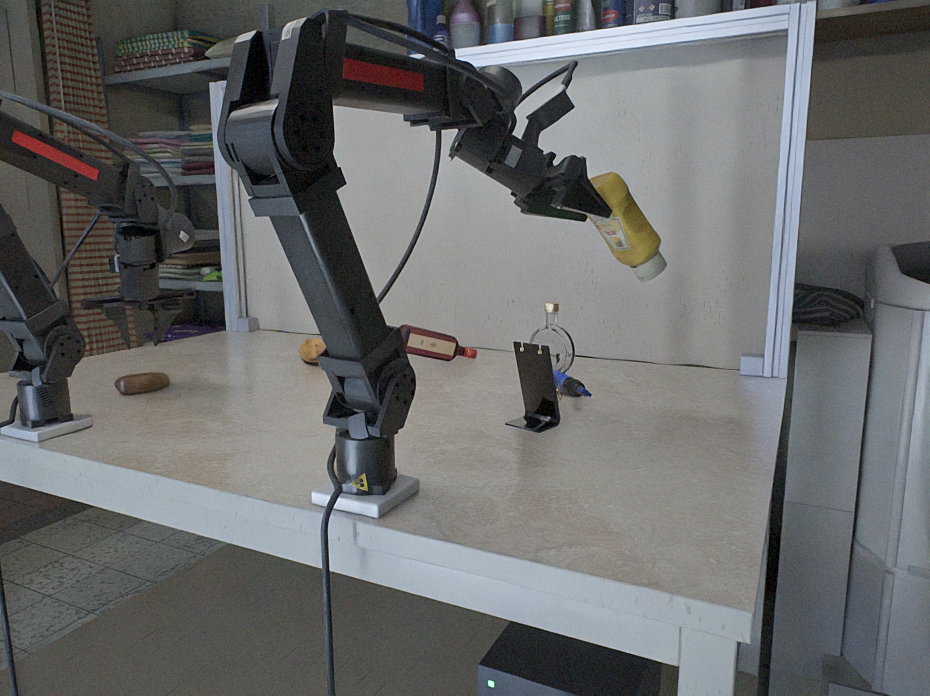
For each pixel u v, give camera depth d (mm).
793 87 1152
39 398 921
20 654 1792
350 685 1309
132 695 1287
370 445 676
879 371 1373
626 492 723
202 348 1581
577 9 2069
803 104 1149
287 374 1301
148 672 1353
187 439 914
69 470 861
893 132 1830
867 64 1831
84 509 2699
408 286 1619
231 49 2337
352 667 1362
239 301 1838
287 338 1708
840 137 1887
